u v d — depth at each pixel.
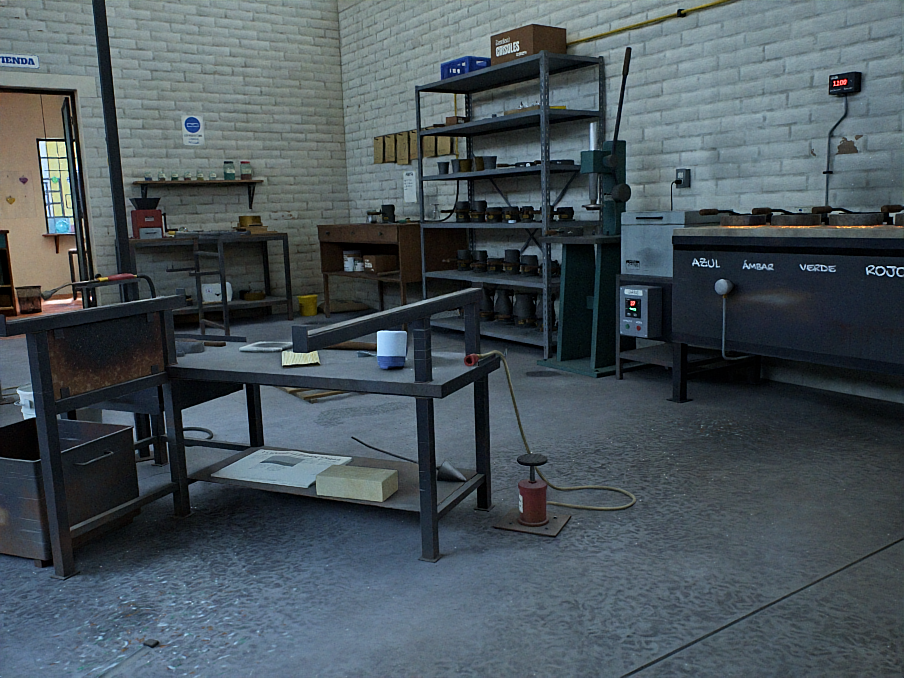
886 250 3.026
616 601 2.002
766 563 2.182
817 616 1.899
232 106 7.519
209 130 7.430
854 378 3.979
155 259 7.288
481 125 5.757
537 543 2.361
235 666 1.770
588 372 4.613
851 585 2.044
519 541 2.379
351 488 2.413
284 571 2.232
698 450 3.187
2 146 10.365
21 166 10.512
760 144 4.260
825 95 3.925
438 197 6.892
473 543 2.376
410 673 1.721
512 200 6.056
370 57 7.578
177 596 2.106
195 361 2.625
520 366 4.973
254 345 2.831
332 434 3.592
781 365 4.312
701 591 2.039
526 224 5.142
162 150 7.211
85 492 2.398
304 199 8.029
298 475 2.628
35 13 6.530
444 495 2.423
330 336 1.736
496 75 5.609
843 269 3.175
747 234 3.521
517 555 2.284
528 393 4.251
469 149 6.383
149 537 2.501
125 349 2.412
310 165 8.022
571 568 2.192
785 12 4.047
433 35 6.664
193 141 7.349
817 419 3.572
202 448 3.442
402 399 4.211
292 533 2.495
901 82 3.626
